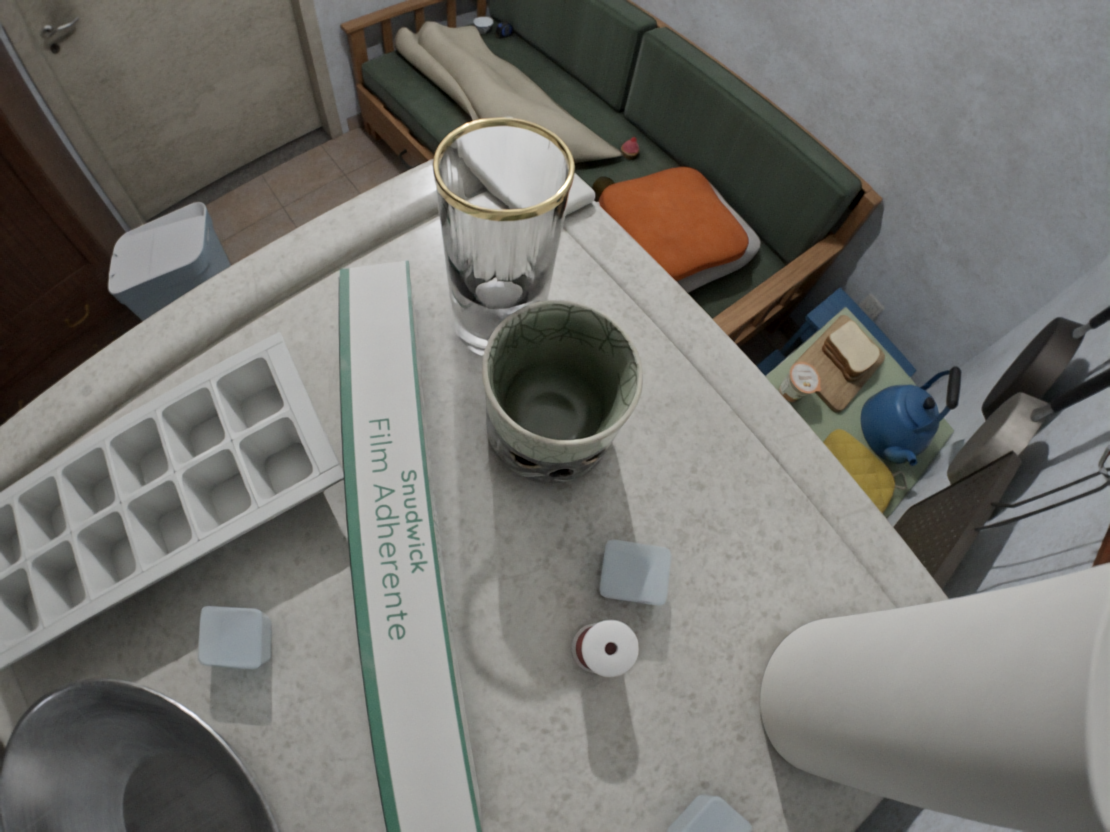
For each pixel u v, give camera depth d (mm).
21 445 314
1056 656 119
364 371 307
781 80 1546
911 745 169
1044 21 820
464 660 295
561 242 410
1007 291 1308
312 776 261
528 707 288
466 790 230
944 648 172
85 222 1405
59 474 277
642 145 1958
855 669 220
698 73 1600
